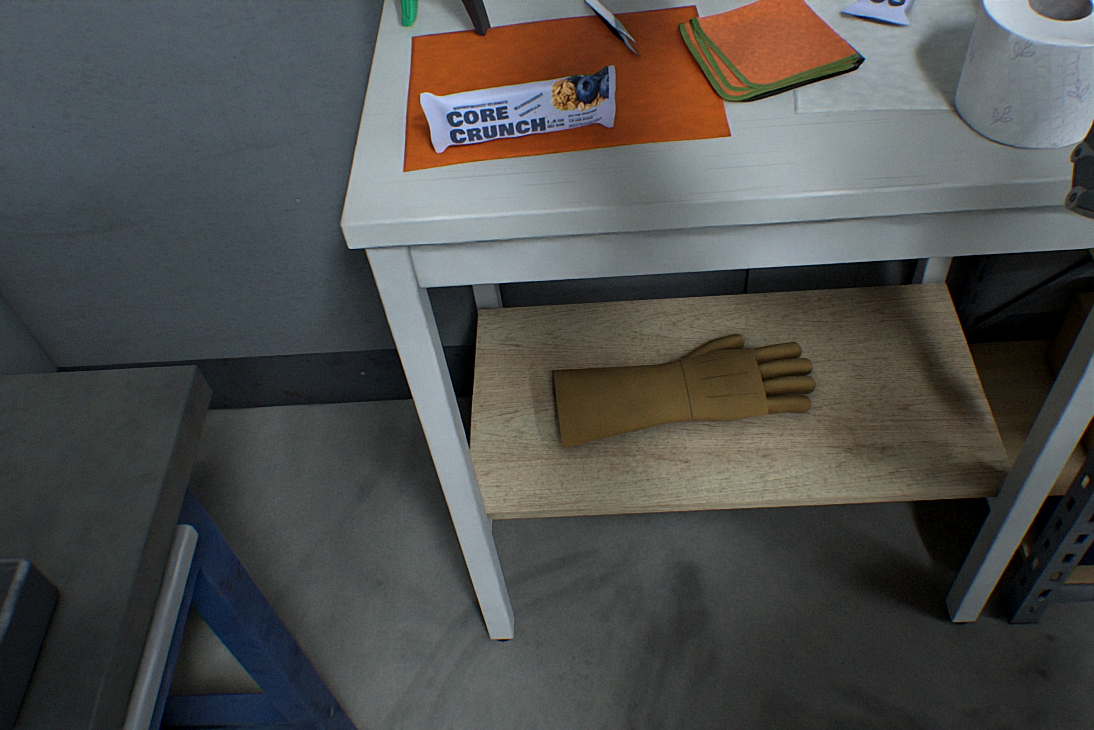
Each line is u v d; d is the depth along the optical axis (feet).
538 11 3.192
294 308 5.180
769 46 2.894
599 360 4.598
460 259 2.801
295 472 5.522
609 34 3.072
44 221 4.698
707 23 2.975
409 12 3.145
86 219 4.689
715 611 4.799
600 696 4.580
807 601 4.793
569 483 4.184
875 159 2.605
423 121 2.865
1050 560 4.153
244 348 5.431
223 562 3.107
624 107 2.832
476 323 5.278
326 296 5.110
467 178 2.691
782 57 2.853
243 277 4.998
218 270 4.959
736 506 4.092
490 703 4.601
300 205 4.626
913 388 4.352
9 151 4.374
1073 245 2.767
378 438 5.625
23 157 4.401
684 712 4.502
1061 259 4.921
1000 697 4.430
